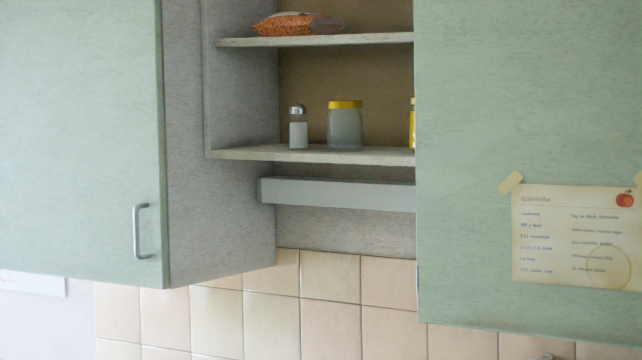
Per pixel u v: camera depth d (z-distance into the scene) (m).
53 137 2.492
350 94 2.467
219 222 2.467
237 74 2.466
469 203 1.943
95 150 2.425
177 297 2.793
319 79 2.508
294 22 2.337
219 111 2.427
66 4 2.438
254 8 2.500
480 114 1.918
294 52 2.540
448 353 2.385
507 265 1.912
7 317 3.156
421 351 2.421
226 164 2.477
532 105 1.865
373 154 2.220
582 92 1.816
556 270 1.861
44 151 2.512
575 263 1.841
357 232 2.494
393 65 2.402
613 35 1.781
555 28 1.833
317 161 2.260
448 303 1.981
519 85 1.875
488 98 1.908
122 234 2.400
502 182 1.902
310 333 2.579
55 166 2.496
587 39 1.805
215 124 2.419
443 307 1.987
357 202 2.398
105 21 2.379
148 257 2.358
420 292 2.010
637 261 1.784
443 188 1.968
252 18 2.496
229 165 2.485
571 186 1.836
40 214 2.535
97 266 2.449
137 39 2.334
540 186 1.866
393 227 2.442
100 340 2.953
